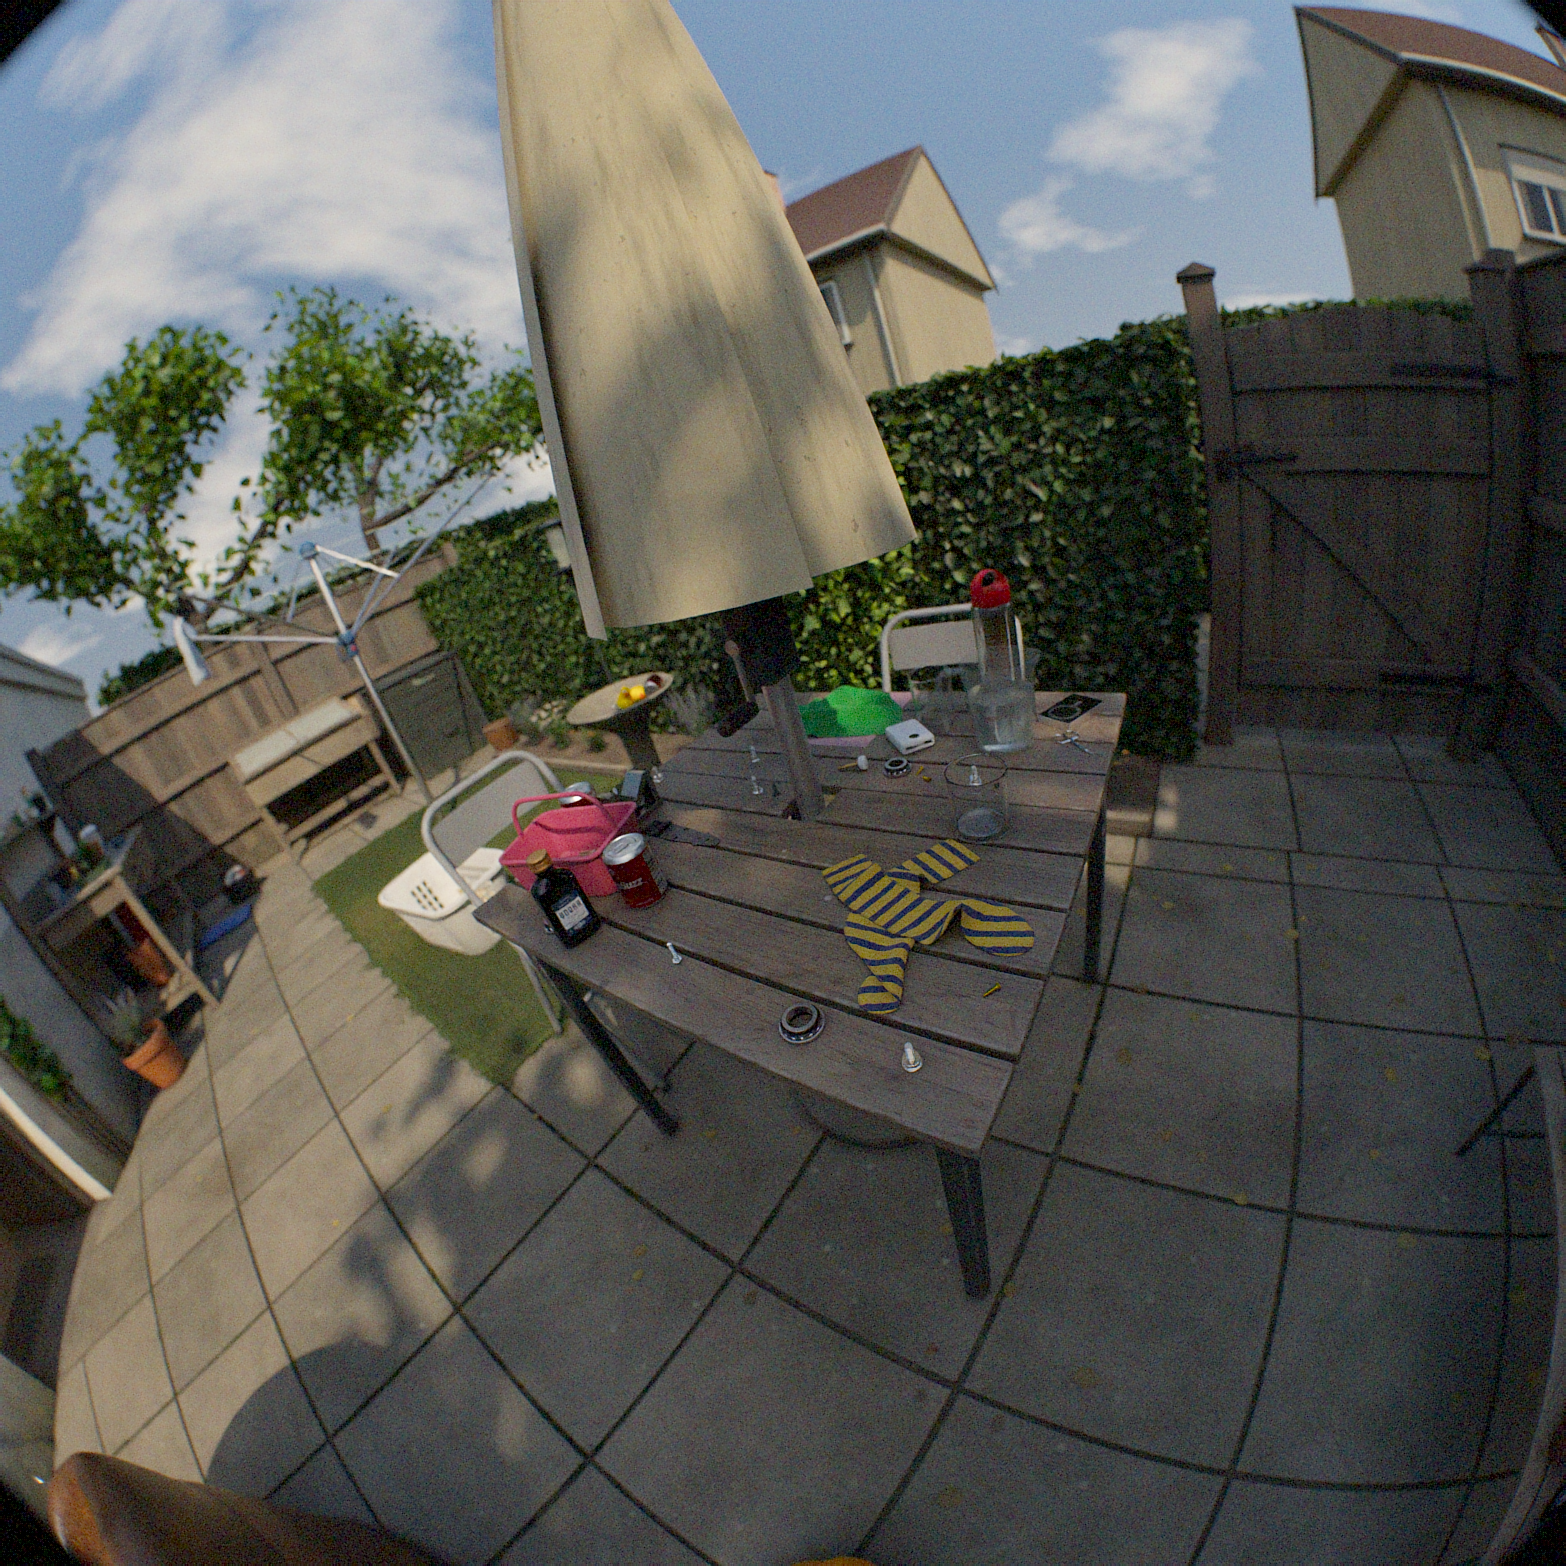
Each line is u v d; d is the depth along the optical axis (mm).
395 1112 1416
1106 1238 795
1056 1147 983
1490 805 1190
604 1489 567
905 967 587
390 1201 1145
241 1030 1904
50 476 3126
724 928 717
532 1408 702
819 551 587
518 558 3478
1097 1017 1208
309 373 4384
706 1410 690
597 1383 747
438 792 3900
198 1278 883
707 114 432
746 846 870
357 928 2448
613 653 3394
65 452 3349
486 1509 513
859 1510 508
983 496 1835
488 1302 903
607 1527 504
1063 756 849
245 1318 806
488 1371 766
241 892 3150
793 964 633
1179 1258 716
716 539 548
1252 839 1496
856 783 947
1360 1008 945
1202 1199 786
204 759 3348
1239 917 1288
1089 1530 392
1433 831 1234
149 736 2990
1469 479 1038
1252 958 1174
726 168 456
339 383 4806
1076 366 1461
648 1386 741
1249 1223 713
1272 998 1066
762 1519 513
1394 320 957
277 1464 489
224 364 4299
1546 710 1018
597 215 436
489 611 3943
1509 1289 346
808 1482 561
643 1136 1237
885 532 635
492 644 4230
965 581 2035
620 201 426
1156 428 1423
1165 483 1503
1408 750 1542
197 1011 2101
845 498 589
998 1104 429
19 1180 832
